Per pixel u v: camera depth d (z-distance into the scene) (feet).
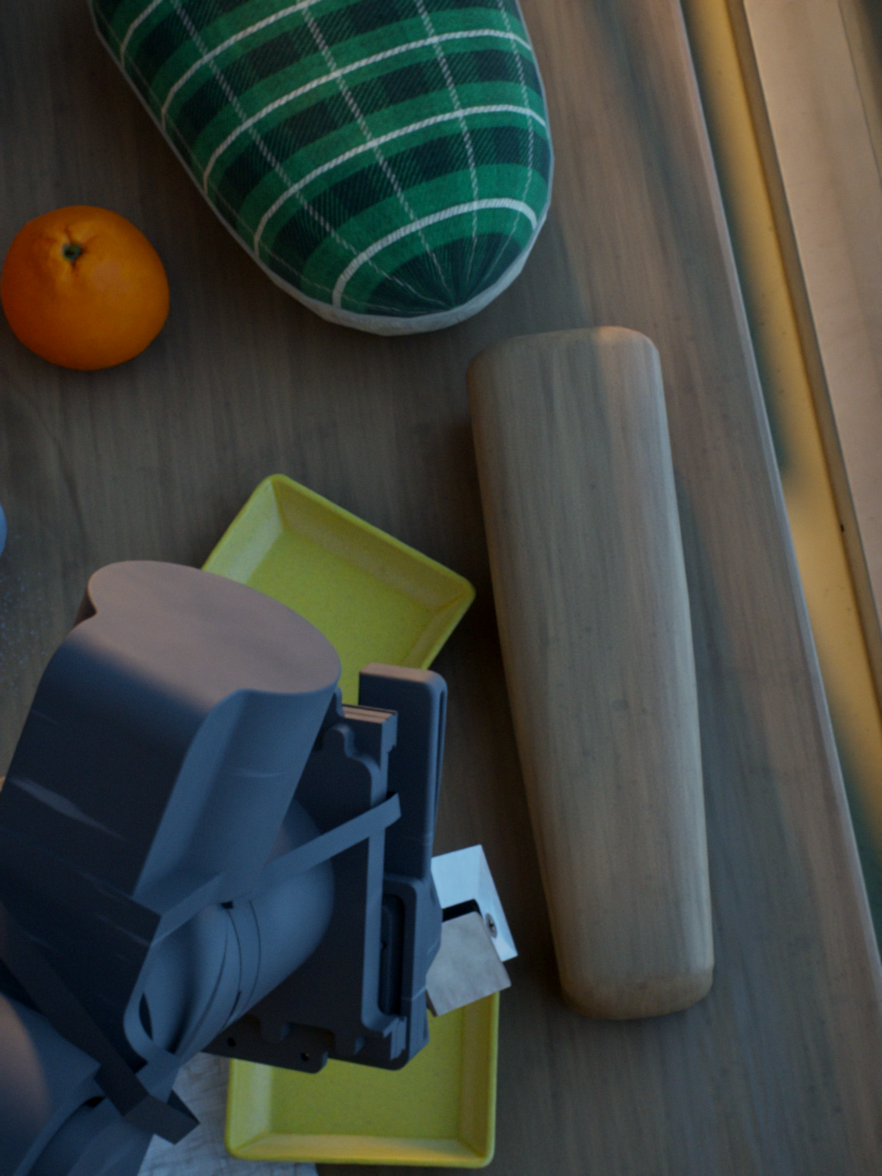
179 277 3.705
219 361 3.662
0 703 3.526
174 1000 2.216
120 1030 2.112
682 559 3.410
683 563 3.410
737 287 3.659
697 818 3.289
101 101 3.797
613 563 3.383
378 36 3.483
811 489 4.541
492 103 3.474
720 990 3.358
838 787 3.433
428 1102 3.316
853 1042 3.328
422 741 2.522
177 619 2.163
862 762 4.389
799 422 4.580
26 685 3.532
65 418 3.648
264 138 3.475
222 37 3.516
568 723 3.321
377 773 2.470
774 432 4.576
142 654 2.088
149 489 3.609
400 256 3.437
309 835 2.469
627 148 3.729
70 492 3.614
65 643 2.081
